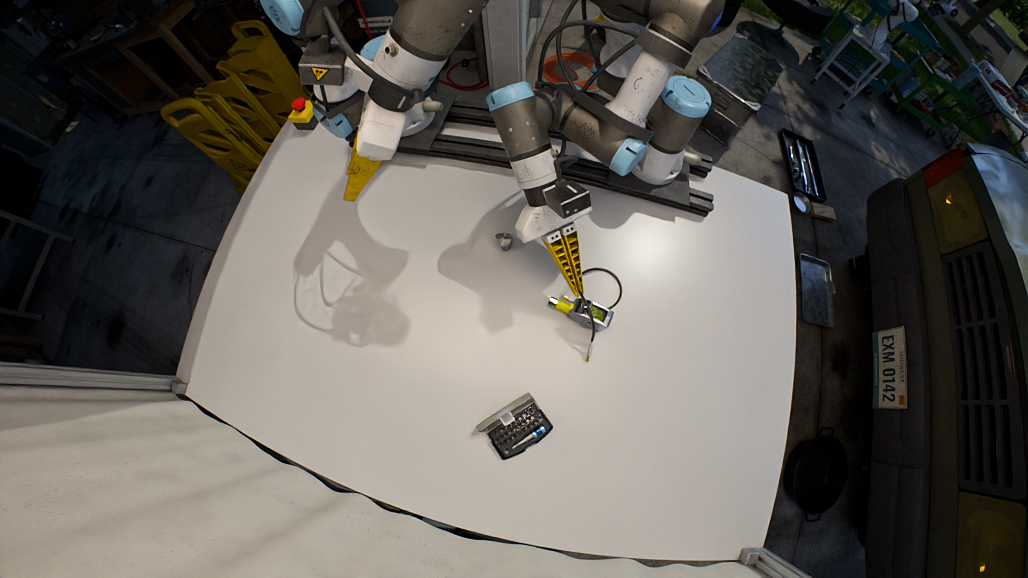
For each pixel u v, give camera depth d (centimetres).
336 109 45.0
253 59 110.0
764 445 53.2
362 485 50.9
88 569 10.9
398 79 24.7
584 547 48.6
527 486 51.9
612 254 64.0
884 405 77.3
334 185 68.4
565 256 50.5
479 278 62.3
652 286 62.3
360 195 67.5
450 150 66.7
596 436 54.5
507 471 52.7
